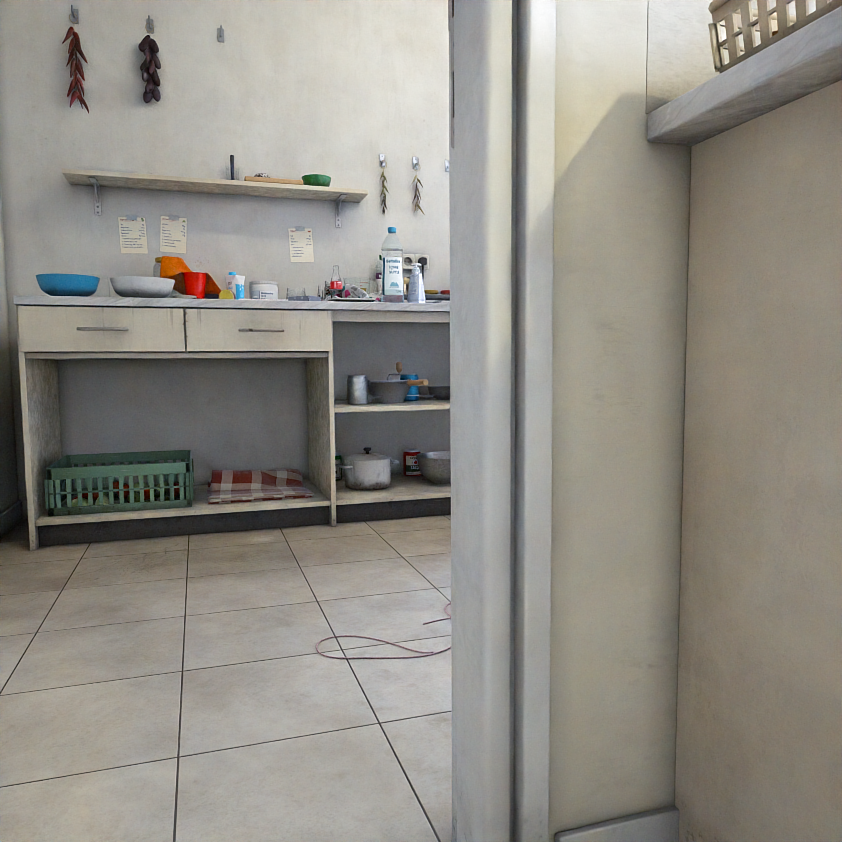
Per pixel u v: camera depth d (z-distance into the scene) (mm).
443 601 1846
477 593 764
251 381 3119
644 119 775
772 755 710
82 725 1223
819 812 657
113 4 2831
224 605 1829
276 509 2681
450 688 1351
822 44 557
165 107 2921
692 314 802
